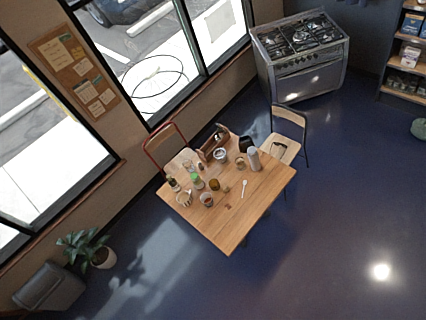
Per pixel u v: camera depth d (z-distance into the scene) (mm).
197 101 3235
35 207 3324
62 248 2612
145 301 2505
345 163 3024
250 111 3686
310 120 3446
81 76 2094
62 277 2348
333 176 2956
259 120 3571
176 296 2492
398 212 2632
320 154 3139
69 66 2001
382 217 2627
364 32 3313
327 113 3471
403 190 2749
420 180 2782
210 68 3276
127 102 2515
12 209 3330
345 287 2335
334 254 2501
